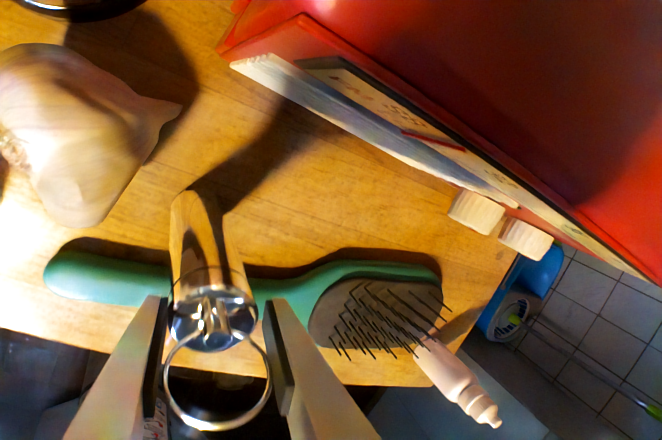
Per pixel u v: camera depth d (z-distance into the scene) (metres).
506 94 0.063
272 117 0.171
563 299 1.267
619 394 0.935
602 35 0.070
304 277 0.188
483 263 0.248
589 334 1.121
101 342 0.166
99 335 0.165
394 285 0.197
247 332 0.093
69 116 0.097
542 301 1.337
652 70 0.081
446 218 0.224
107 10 0.130
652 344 0.929
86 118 0.100
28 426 0.954
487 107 0.063
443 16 0.055
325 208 0.192
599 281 1.180
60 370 0.958
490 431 0.942
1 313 0.145
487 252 0.246
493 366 1.123
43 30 0.129
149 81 0.148
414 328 0.212
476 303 0.257
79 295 0.142
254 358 0.199
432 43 0.055
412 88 0.059
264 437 1.303
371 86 0.061
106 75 0.114
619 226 0.093
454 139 0.071
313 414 0.058
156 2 0.142
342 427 0.056
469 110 0.063
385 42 0.053
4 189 0.136
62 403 0.945
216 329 0.082
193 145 0.161
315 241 0.194
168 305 0.090
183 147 0.160
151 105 0.134
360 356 0.228
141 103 0.123
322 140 0.182
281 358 0.075
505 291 1.193
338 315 0.188
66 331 0.158
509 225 0.187
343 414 0.059
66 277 0.139
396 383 0.249
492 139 0.068
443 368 0.218
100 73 0.110
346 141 0.187
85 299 0.145
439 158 0.105
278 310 0.092
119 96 0.112
